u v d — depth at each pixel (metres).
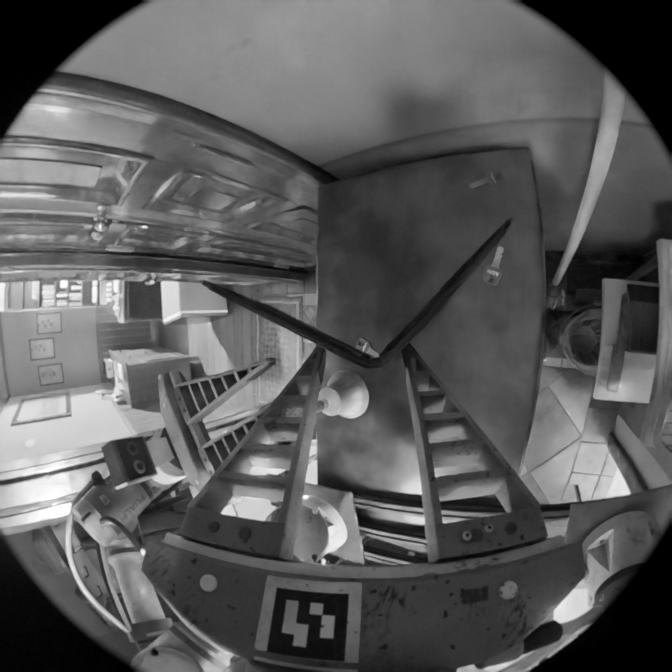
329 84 0.219
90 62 0.105
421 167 0.343
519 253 0.282
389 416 0.410
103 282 3.050
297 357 1.809
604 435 0.778
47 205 0.353
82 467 0.980
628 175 0.229
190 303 1.967
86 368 2.609
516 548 0.061
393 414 0.406
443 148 0.333
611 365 0.438
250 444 0.111
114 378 2.620
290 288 1.811
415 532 0.382
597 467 0.785
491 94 0.196
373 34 0.145
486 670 0.425
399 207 0.372
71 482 0.824
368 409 0.432
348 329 0.444
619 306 0.450
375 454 0.430
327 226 0.453
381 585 0.054
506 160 0.270
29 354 1.974
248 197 0.567
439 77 0.190
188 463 0.232
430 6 0.102
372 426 0.430
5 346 1.701
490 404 0.318
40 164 0.222
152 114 0.205
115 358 2.431
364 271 0.418
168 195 0.507
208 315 2.087
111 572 1.069
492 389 0.316
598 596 0.116
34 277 0.757
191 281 1.524
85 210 0.444
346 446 0.465
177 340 3.066
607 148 0.152
